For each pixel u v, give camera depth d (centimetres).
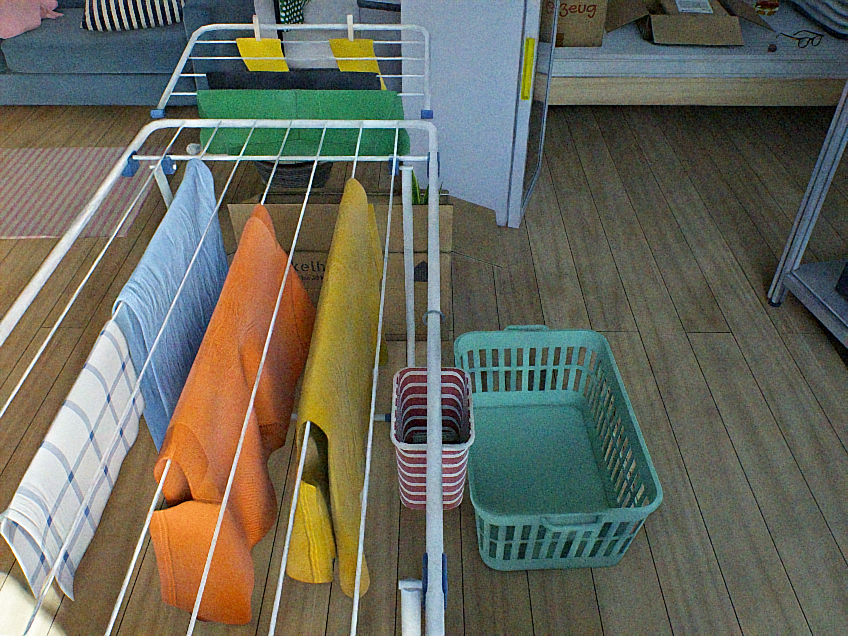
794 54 308.0
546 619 154.9
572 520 149.2
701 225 278.0
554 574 163.2
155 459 189.0
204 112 147.0
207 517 78.6
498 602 158.0
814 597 158.8
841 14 310.3
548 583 161.5
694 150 327.5
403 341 225.4
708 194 296.5
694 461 188.3
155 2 314.2
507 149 255.3
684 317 234.5
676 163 317.7
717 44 305.2
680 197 294.6
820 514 175.6
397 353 221.0
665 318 234.1
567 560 161.2
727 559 166.1
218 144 151.0
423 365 216.9
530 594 159.4
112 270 255.1
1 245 267.5
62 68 315.8
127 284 96.1
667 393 207.6
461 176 267.2
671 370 215.1
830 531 171.9
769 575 163.0
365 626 153.8
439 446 75.1
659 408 203.1
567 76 311.1
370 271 124.5
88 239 270.6
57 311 237.1
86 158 320.7
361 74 147.1
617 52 310.0
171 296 106.7
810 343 224.5
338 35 389.0
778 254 262.6
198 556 79.0
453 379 109.2
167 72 317.5
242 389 91.0
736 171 311.9
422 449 96.3
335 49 157.0
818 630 153.0
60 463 75.7
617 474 172.9
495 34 232.7
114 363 88.9
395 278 210.3
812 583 161.4
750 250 264.6
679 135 339.6
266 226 109.9
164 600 84.1
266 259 107.3
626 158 321.4
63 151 326.1
